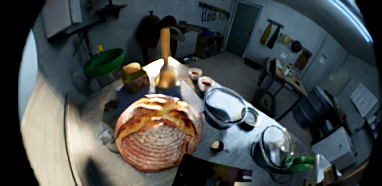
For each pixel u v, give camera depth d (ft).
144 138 0.499
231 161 0.774
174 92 1.261
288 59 7.592
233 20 9.246
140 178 0.551
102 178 0.422
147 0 3.023
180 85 1.371
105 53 1.583
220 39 9.739
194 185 0.402
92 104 0.867
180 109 0.681
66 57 0.696
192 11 5.511
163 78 1.233
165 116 0.619
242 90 6.454
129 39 3.709
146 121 0.556
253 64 10.495
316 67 5.616
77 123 0.568
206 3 5.806
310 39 4.883
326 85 4.663
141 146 0.490
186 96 1.246
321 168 0.723
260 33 8.185
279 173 0.673
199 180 0.425
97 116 0.792
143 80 1.162
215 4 6.521
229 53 11.464
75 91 0.872
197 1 5.140
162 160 0.513
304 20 4.338
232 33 10.299
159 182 0.569
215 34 8.123
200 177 0.437
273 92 7.142
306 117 4.376
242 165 0.751
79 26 1.396
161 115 0.611
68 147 0.289
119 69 4.144
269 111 5.020
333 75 3.787
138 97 1.104
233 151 0.845
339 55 2.937
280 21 6.107
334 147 1.740
